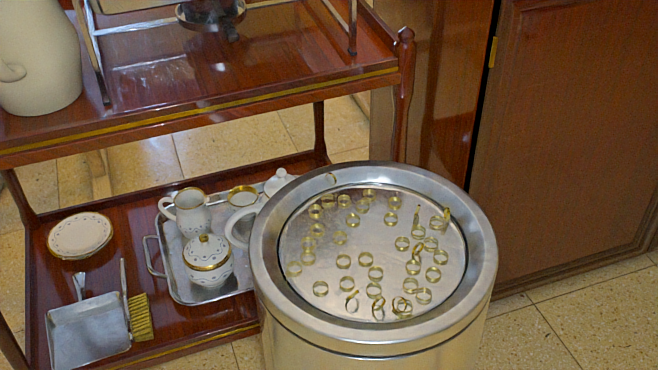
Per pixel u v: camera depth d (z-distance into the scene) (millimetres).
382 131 1442
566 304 1446
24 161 769
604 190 1256
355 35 893
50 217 1332
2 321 926
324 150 1453
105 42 955
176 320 1147
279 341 751
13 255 1590
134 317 1125
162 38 961
